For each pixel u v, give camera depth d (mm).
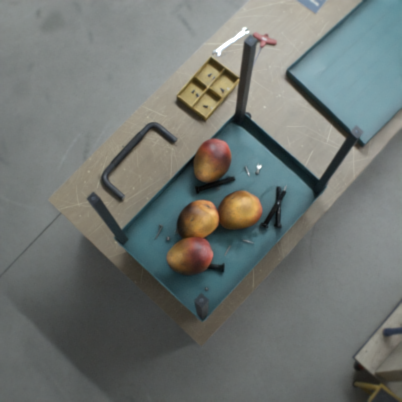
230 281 2353
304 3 2717
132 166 2581
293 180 2424
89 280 2994
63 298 2978
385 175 3091
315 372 2915
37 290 2984
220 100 2592
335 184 2569
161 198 2411
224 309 2475
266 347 2937
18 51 3213
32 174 3090
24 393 2893
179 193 2414
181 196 2412
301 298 2980
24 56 3207
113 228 2085
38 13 3253
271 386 2903
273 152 2445
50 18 3247
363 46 2679
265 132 2414
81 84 3177
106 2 3264
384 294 2982
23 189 3076
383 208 3060
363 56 2671
